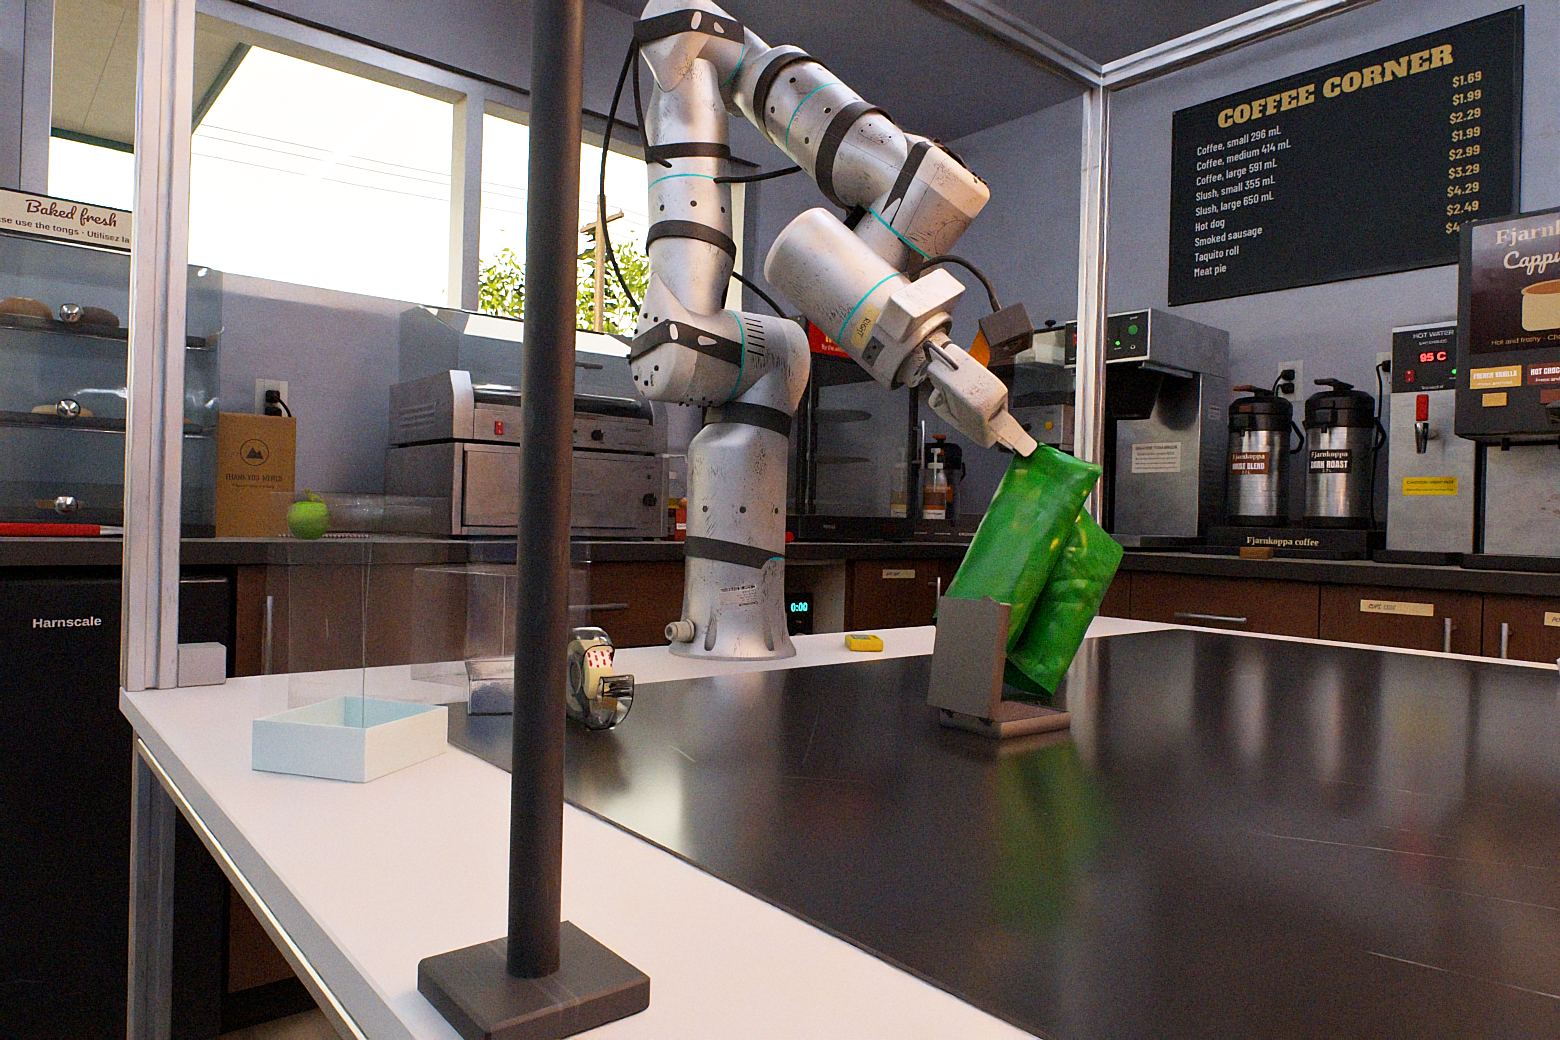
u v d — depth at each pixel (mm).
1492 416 1959
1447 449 2240
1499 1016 343
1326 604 2130
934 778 644
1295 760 721
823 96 1125
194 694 869
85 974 1570
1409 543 2295
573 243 338
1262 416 2601
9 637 1500
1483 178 2479
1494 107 2463
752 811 561
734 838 513
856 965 377
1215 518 2834
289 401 2344
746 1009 341
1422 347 2280
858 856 491
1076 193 3399
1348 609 2097
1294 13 1568
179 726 744
